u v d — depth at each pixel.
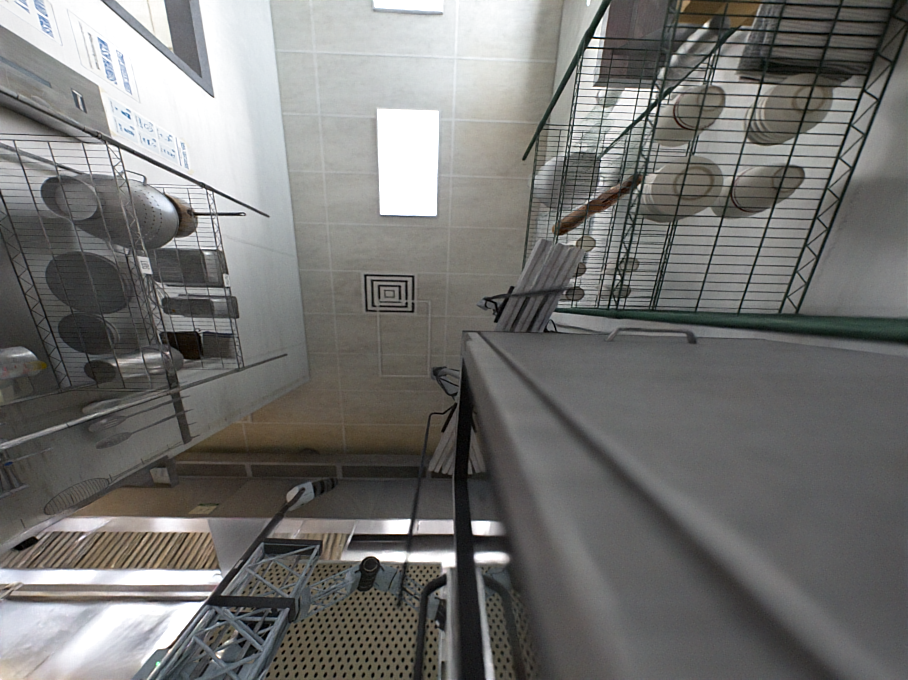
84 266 0.809
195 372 1.365
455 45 1.869
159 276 1.086
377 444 2.732
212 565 2.484
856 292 0.462
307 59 1.881
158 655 0.753
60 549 2.543
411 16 1.825
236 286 1.609
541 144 2.038
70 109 0.826
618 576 0.057
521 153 2.052
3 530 0.784
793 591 0.054
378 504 2.223
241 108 1.595
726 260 0.681
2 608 2.190
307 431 2.681
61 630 2.056
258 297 1.799
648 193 0.508
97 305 0.838
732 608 0.052
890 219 0.429
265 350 1.889
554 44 1.876
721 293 0.690
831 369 0.273
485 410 0.193
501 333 0.513
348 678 1.313
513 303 0.530
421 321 2.394
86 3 0.916
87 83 0.862
